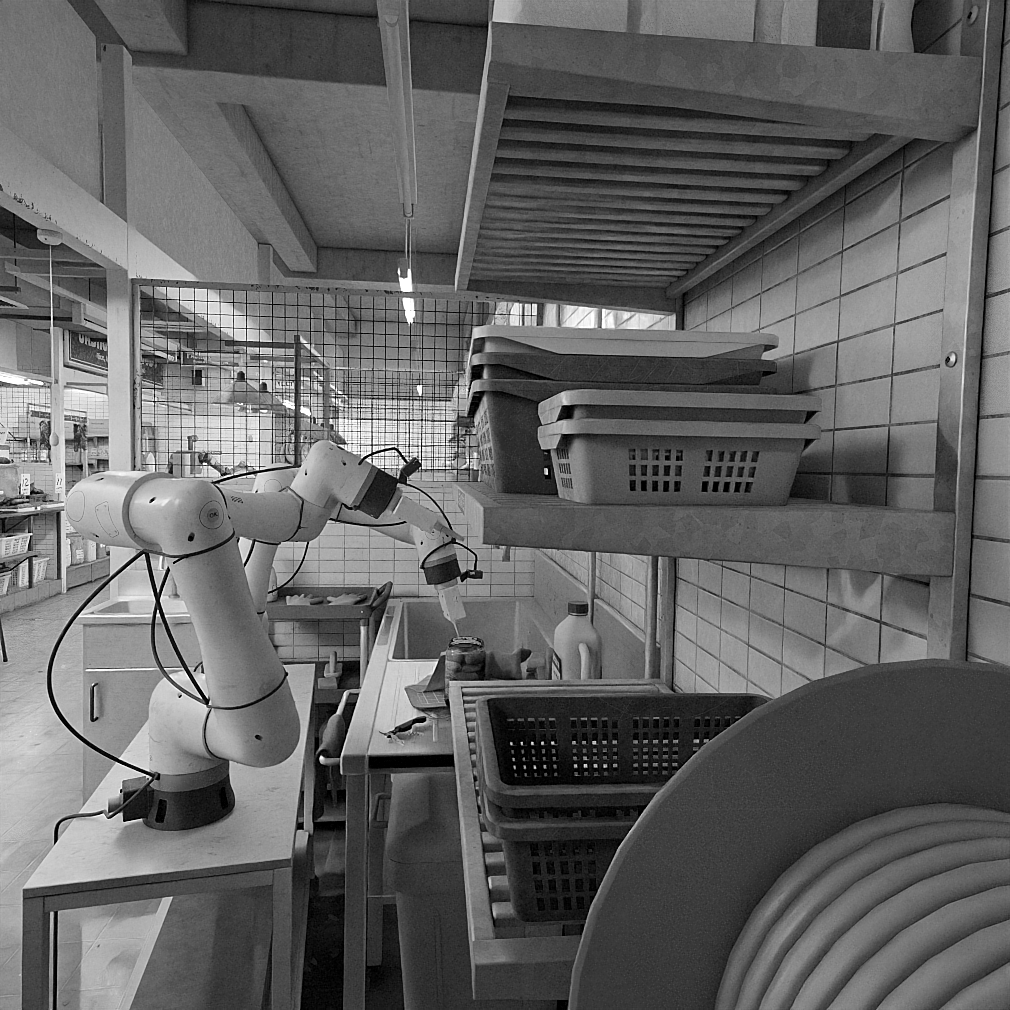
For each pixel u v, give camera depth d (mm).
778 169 788
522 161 792
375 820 1635
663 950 366
